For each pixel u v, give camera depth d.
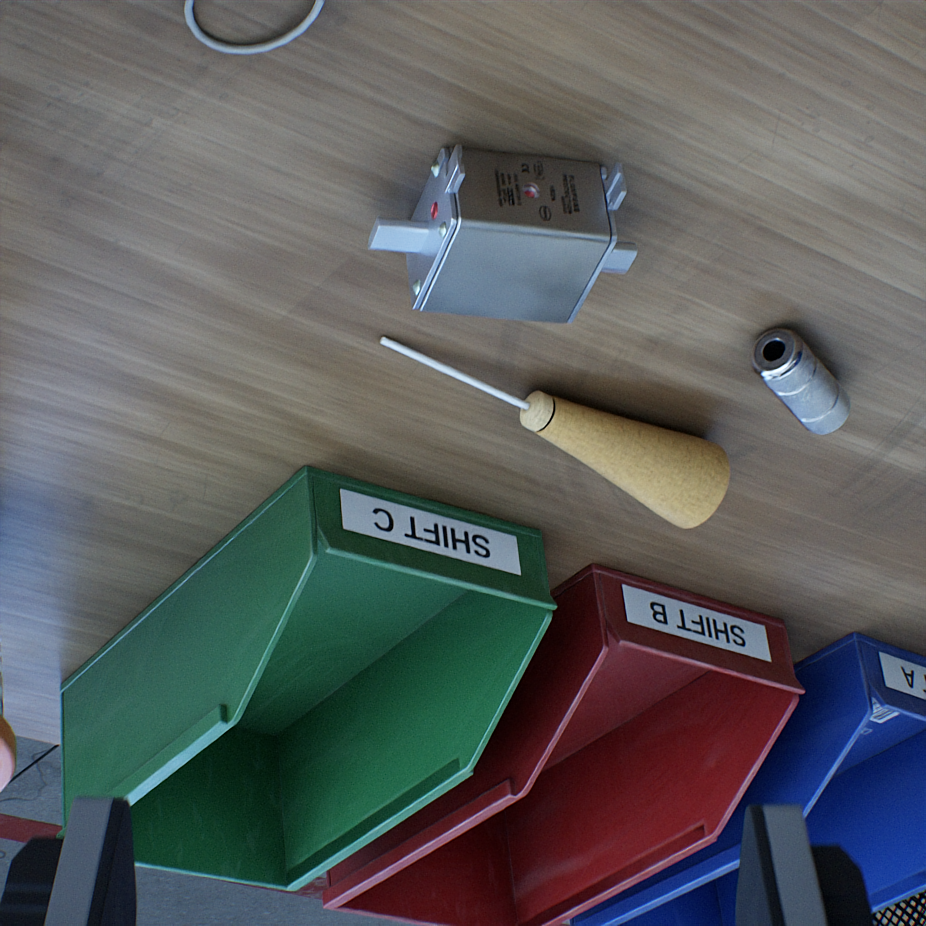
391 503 0.824
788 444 0.831
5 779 0.784
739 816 0.986
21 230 0.682
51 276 0.702
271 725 0.978
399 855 0.938
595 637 0.877
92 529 0.833
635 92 0.657
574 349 0.765
